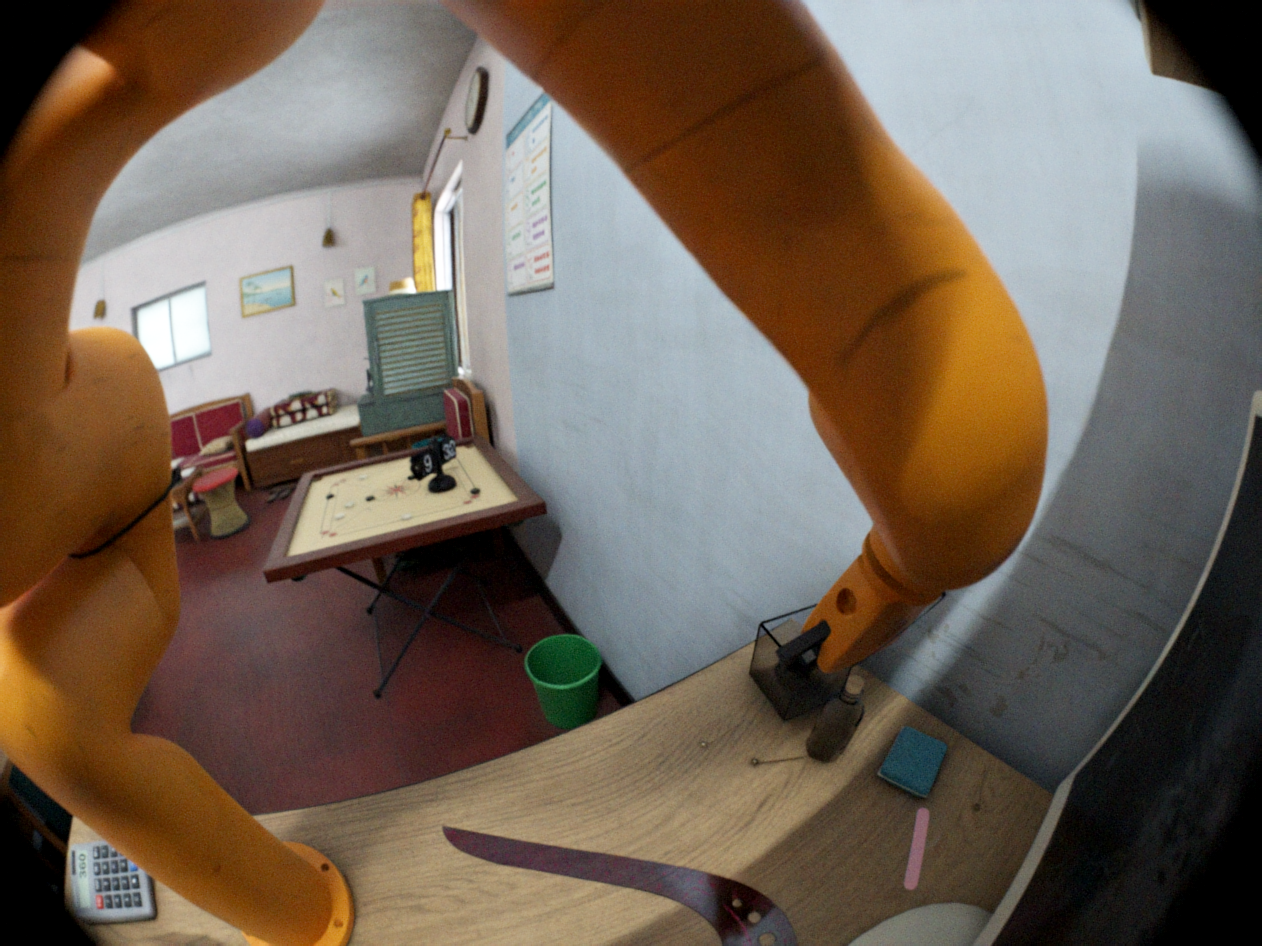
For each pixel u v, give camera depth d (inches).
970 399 3.52
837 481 18.30
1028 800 8.45
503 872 9.40
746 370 21.74
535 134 36.67
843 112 2.96
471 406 72.22
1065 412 9.00
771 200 3.66
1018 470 3.94
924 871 7.77
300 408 119.95
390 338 78.64
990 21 4.96
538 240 41.05
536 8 2.36
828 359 4.12
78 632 2.72
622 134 3.66
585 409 39.78
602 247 31.00
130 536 4.77
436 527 40.27
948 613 14.10
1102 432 7.89
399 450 135.20
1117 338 6.72
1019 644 11.22
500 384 65.24
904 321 3.52
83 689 2.36
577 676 50.34
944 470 3.98
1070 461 9.11
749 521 24.07
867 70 10.28
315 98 54.42
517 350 54.39
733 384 22.82
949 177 9.93
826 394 4.38
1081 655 8.79
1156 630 6.06
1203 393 4.22
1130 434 6.97
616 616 44.18
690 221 4.39
